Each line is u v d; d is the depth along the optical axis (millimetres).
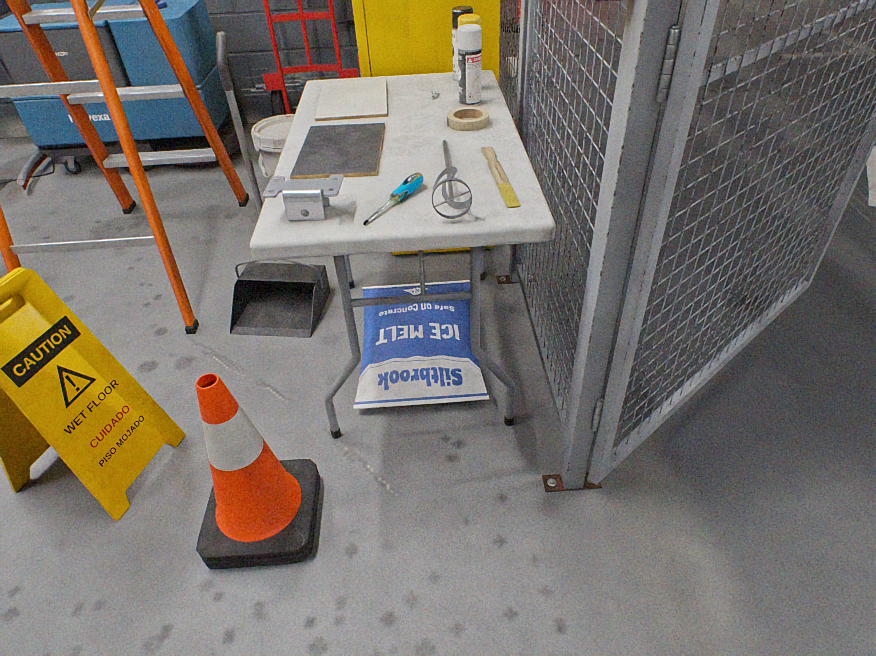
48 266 2479
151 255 2514
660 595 1331
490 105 1661
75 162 3129
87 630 1321
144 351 2040
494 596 1344
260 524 1387
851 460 1587
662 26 821
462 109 1580
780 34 4653
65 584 1405
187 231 2657
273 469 1373
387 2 1810
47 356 1380
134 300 2270
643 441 1662
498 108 1641
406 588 1366
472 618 1309
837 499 1499
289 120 2970
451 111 1573
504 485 1569
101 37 2670
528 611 1315
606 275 1097
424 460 1641
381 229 1166
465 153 1423
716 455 1616
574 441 1415
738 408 1741
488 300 2185
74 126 2908
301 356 1989
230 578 1401
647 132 921
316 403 1822
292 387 1879
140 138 2967
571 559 1404
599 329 1184
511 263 2204
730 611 1299
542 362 1785
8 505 1581
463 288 2154
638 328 1170
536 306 1966
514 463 1622
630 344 1182
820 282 2190
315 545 1458
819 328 1996
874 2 1232
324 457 1663
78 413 1443
